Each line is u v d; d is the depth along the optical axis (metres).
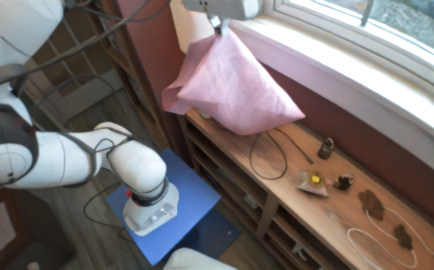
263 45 0.693
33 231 1.097
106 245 1.386
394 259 0.514
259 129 0.630
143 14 0.690
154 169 0.529
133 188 0.535
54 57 1.682
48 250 1.152
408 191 0.582
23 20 0.224
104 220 1.486
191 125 1.146
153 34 0.757
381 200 0.609
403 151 0.532
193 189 0.879
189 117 0.877
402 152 0.536
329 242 0.566
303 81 0.653
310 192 0.650
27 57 0.266
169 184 0.817
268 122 0.603
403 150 0.531
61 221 1.503
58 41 1.633
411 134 0.472
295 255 0.955
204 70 0.483
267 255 1.270
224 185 1.184
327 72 0.540
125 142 0.536
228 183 1.188
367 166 0.663
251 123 0.596
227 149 0.766
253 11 0.374
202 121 0.850
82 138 0.459
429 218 0.559
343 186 0.625
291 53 0.594
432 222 0.554
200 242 1.339
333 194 0.639
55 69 1.742
